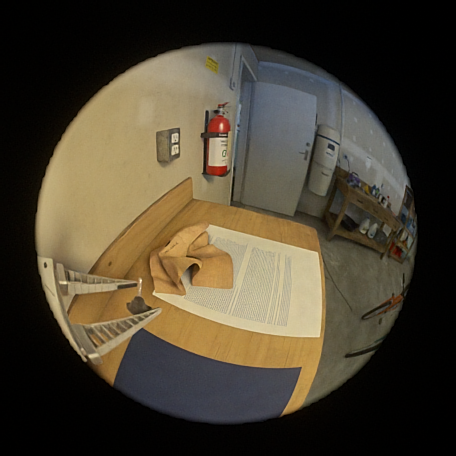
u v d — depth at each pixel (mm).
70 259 162
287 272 389
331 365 565
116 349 170
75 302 144
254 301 323
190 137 509
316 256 436
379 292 1043
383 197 1291
